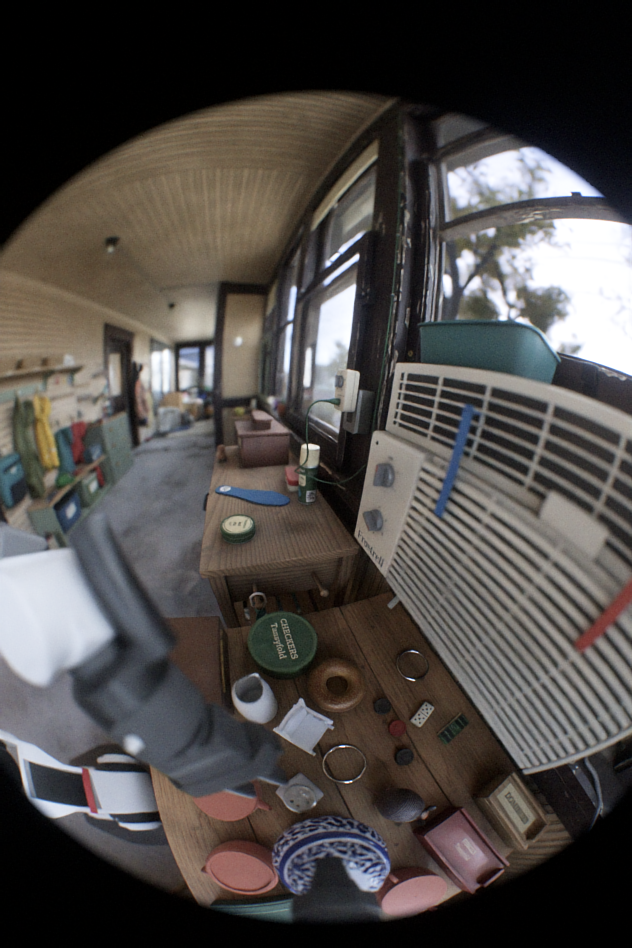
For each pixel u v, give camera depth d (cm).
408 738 25.1
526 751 8.6
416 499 27.4
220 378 267.9
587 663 7.3
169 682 10.6
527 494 15.4
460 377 20.0
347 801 15.7
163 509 201.0
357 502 57.4
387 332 43.2
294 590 59.0
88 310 120.9
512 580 16.3
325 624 46.2
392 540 32.2
